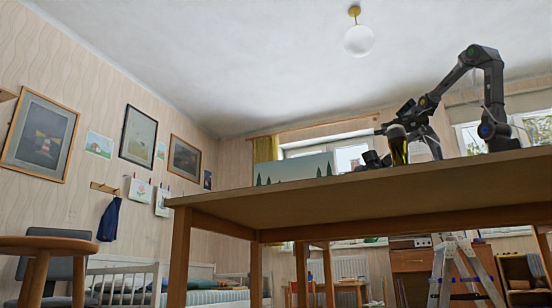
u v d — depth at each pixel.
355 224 1.519
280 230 1.641
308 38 3.072
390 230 1.455
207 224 1.283
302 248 1.669
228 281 3.816
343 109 4.353
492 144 1.020
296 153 4.694
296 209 1.260
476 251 2.987
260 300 1.566
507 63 3.511
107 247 2.896
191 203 1.122
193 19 2.804
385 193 1.077
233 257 4.309
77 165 2.753
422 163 0.882
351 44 2.571
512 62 3.497
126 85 3.429
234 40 3.065
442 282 2.099
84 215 2.738
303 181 0.990
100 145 3.003
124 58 3.245
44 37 2.655
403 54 3.328
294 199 1.112
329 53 3.283
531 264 2.854
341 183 0.953
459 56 1.163
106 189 2.969
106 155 3.047
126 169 3.248
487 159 0.827
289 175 1.703
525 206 1.301
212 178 4.710
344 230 1.527
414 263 3.138
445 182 0.978
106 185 2.995
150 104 3.732
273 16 2.805
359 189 1.020
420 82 3.809
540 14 2.862
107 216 2.892
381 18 2.861
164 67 3.403
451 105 3.898
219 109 4.251
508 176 0.941
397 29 2.992
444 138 3.849
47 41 2.674
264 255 4.165
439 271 2.449
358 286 3.006
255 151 4.531
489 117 1.031
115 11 2.689
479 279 2.057
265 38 3.054
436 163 0.869
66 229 2.381
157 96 3.863
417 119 1.345
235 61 3.354
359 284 2.983
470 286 2.374
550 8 2.801
